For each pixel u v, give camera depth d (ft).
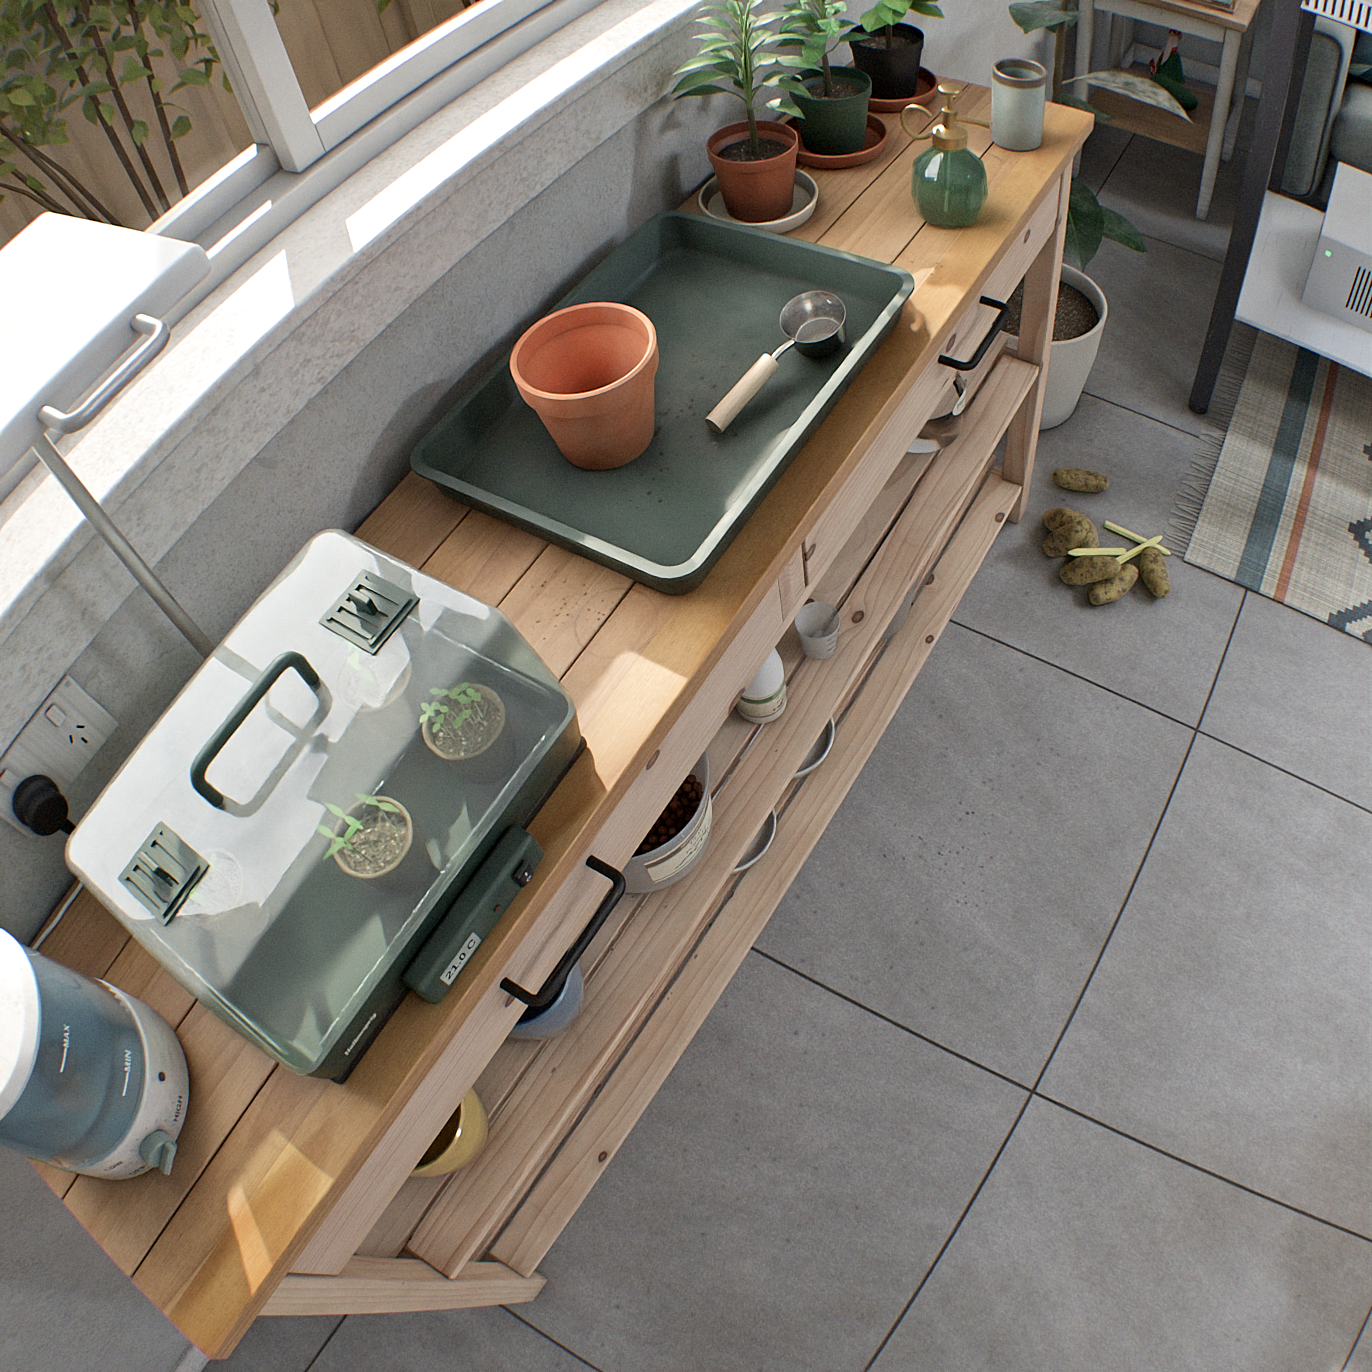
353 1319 3.757
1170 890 4.413
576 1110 3.920
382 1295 2.417
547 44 2.901
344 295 2.408
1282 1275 3.382
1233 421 5.834
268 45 2.169
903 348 2.929
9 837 2.128
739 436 2.790
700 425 2.829
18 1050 1.477
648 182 3.333
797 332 2.964
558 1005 2.981
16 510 2.034
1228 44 5.672
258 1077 2.002
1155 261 6.750
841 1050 4.247
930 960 4.410
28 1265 2.515
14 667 1.962
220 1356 1.687
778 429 2.787
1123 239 5.004
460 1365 3.627
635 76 2.945
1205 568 5.291
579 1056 3.216
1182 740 4.799
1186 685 4.954
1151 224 7.000
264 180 2.501
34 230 1.285
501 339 3.071
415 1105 2.187
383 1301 2.439
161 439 2.077
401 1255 2.935
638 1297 3.753
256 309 2.279
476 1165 3.044
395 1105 1.979
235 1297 1.731
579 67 2.761
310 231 2.443
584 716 2.396
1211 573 5.288
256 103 2.303
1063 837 4.629
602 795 2.284
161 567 2.301
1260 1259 3.445
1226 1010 4.072
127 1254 1.783
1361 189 5.125
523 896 2.176
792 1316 3.646
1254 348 6.165
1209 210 7.068
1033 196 3.306
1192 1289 3.439
